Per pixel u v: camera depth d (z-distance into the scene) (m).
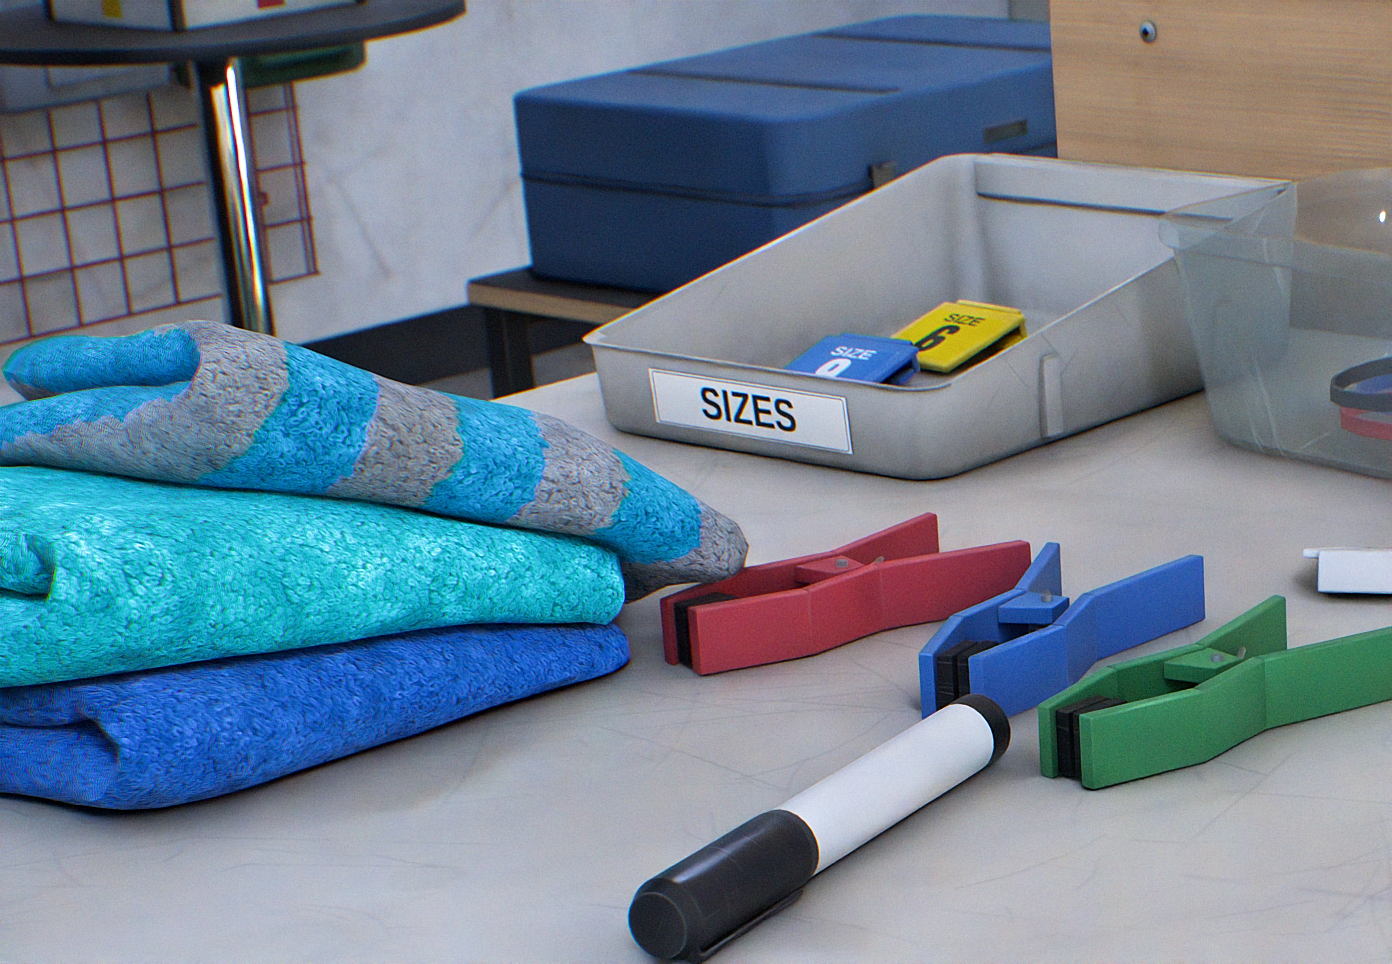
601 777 0.852
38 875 0.805
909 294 1.291
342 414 0.858
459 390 5.147
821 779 0.843
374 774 0.861
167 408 0.854
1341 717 0.869
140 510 0.835
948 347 1.232
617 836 0.812
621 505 0.902
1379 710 0.872
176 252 4.834
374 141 5.051
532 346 5.336
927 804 0.823
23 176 4.636
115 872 0.805
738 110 3.084
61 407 0.892
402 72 5.066
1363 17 1.230
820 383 1.106
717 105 3.117
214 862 0.808
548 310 3.247
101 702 0.823
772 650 0.928
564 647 0.910
